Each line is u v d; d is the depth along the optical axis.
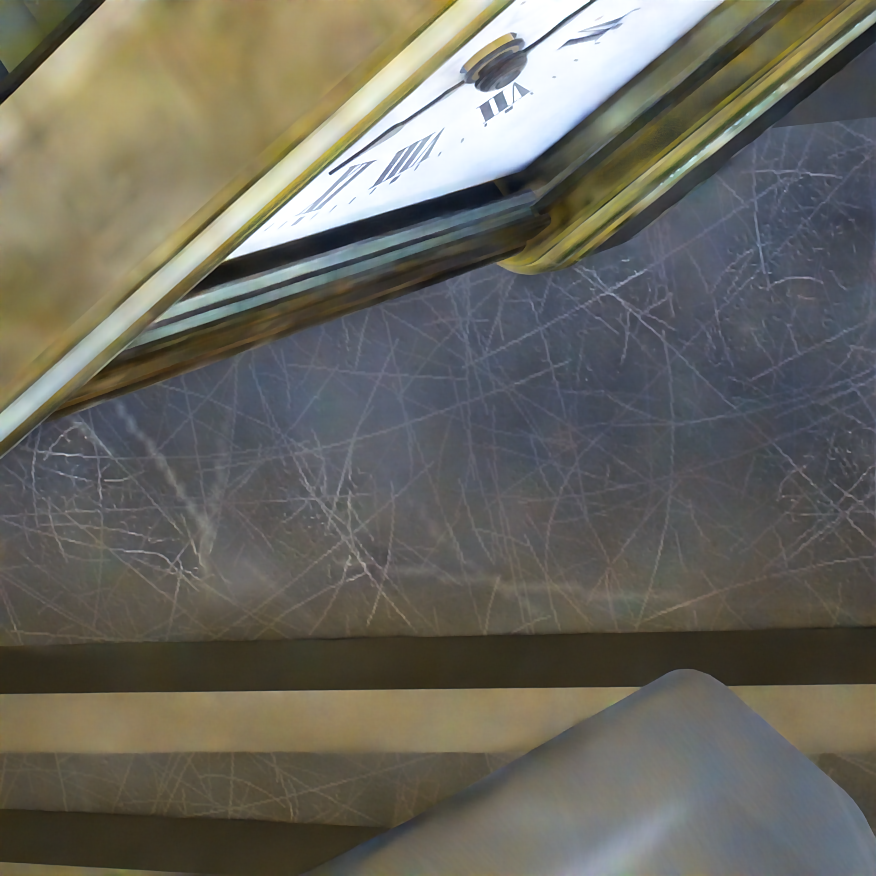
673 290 0.289
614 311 0.293
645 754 0.089
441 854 0.064
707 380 0.290
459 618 0.311
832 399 0.285
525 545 0.305
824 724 0.285
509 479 0.303
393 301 0.303
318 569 0.317
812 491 0.289
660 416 0.294
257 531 0.319
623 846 0.081
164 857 0.329
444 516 0.308
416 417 0.306
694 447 0.293
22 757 0.343
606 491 0.299
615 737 0.087
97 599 0.331
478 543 0.307
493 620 0.309
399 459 0.309
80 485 0.328
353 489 0.312
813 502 0.289
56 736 0.327
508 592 0.307
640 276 0.290
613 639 0.302
